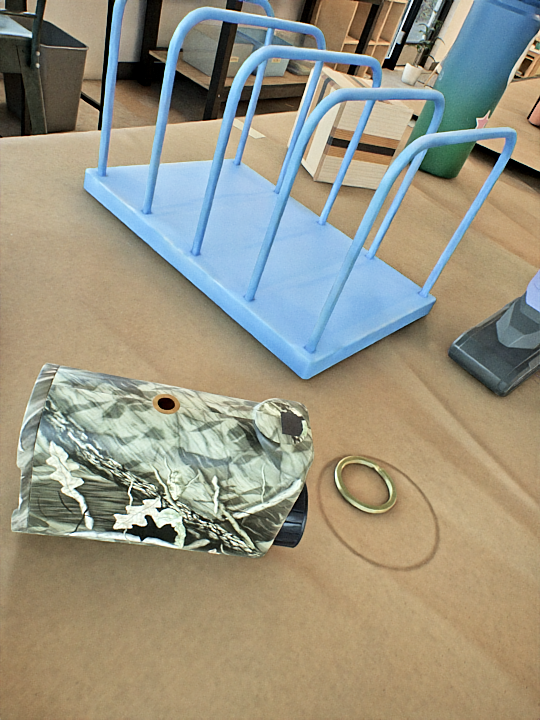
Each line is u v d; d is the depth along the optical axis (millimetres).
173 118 3266
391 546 274
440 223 641
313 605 238
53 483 193
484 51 681
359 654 229
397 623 245
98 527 211
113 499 201
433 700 226
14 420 263
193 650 211
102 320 335
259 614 228
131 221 416
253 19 375
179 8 3526
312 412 330
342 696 215
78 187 448
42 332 312
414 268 529
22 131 2458
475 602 266
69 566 220
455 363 421
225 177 509
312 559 255
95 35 3167
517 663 249
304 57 347
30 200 411
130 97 3294
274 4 4211
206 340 351
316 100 616
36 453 183
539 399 418
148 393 199
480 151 954
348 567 258
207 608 224
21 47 1584
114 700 192
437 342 437
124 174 450
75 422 184
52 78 2456
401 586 259
